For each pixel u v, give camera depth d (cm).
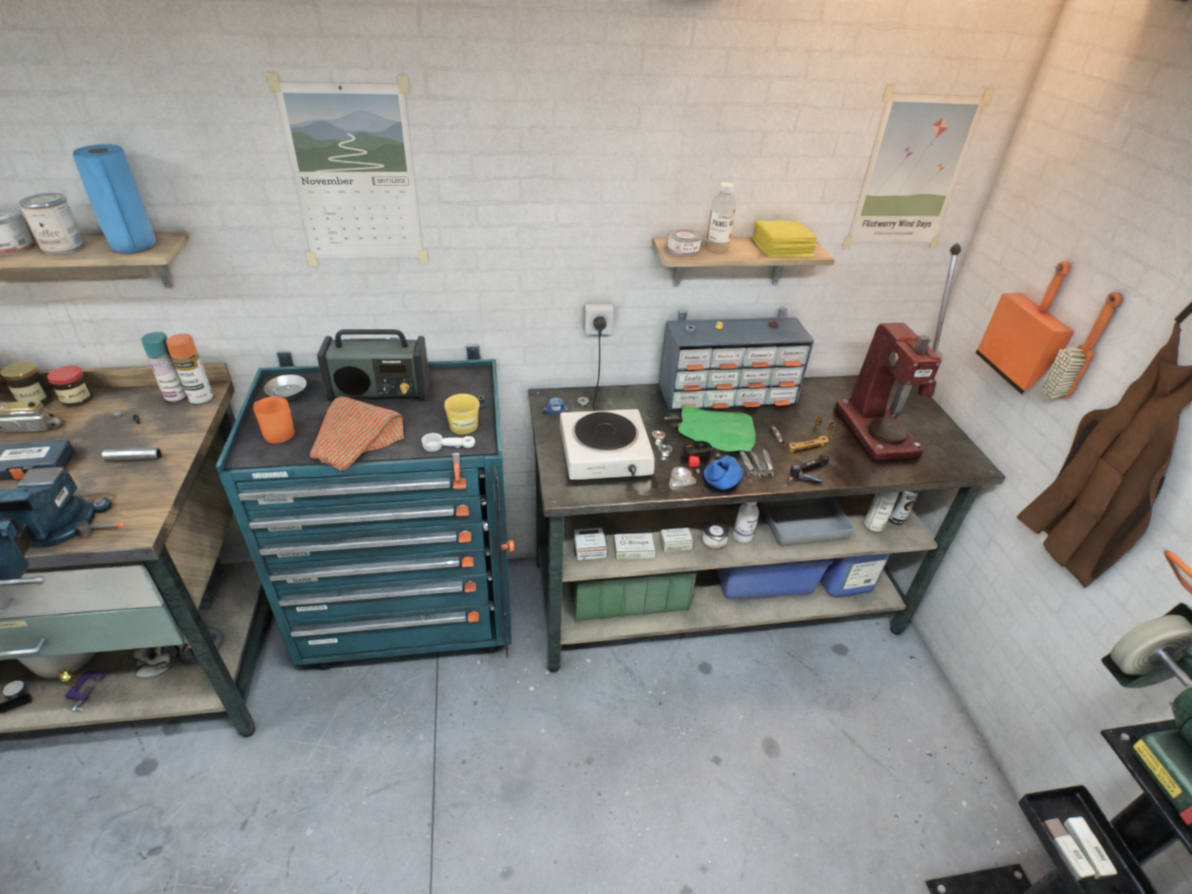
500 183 183.5
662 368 225.0
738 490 191.5
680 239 188.4
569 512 183.6
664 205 194.4
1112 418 164.1
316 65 160.0
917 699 235.2
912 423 221.9
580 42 165.6
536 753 213.4
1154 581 161.7
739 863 191.4
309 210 179.9
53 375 187.7
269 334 200.1
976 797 209.3
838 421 220.5
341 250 187.8
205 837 188.9
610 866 189.1
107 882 178.8
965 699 232.3
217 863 184.0
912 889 188.2
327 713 219.9
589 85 171.9
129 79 155.7
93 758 204.1
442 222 187.6
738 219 200.4
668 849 193.3
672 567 213.1
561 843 193.1
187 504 186.1
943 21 175.0
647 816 200.2
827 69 178.1
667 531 219.7
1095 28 168.1
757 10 167.1
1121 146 163.4
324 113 166.3
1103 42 166.2
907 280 222.6
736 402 224.7
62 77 153.3
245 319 196.0
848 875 190.3
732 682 236.9
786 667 242.8
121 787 198.0
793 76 178.0
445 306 203.3
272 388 193.8
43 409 182.2
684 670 239.7
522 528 266.1
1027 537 200.9
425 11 156.7
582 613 231.9
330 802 198.3
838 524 231.7
